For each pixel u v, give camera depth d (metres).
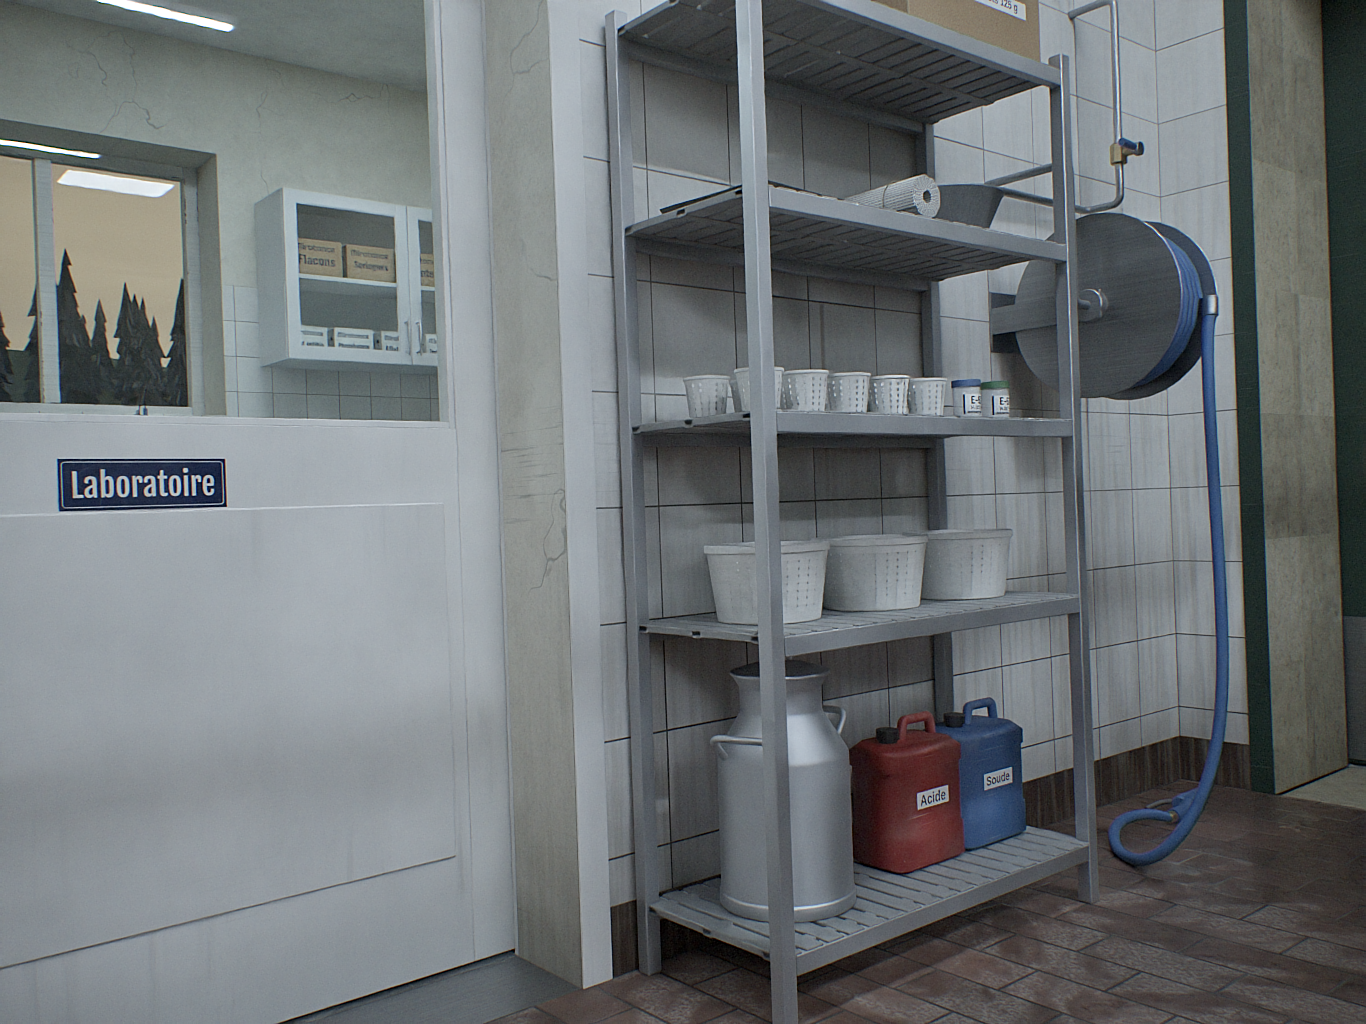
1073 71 2.989
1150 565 3.173
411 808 2.010
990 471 2.729
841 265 2.338
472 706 2.094
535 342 2.029
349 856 1.938
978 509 2.696
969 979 1.953
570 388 1.979
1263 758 3.072
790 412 1.797
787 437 2.265
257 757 1.846
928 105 2.436
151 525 1.755
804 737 1.933
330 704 1.923
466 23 2.120
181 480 1.786
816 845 1.912
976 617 2.078
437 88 2.084
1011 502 2.778
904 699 2.515
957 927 2.189
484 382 2.125
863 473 2.449
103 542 1.712
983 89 2.353
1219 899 2.293
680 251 2.105
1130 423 3.125
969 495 2.676
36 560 1.657
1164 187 3.241
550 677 2.021
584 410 1.996
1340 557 3.350
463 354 2.099
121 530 1.728
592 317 2.017
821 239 2.100
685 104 2.163
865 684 2.437
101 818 1.702
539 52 1.995
